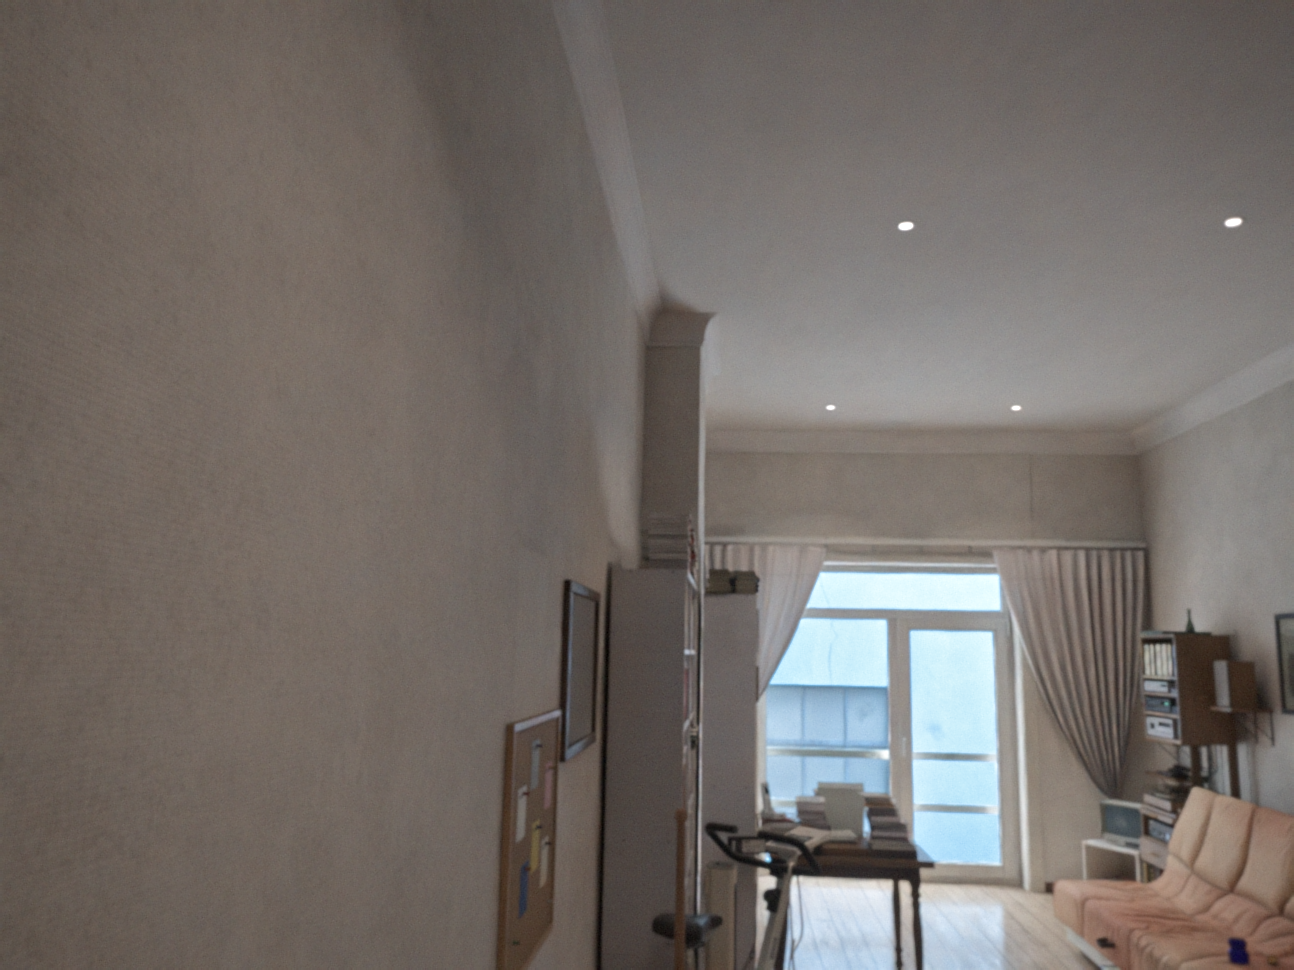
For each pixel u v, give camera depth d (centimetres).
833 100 331.0
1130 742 772.0
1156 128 344.1
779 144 360.3
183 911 86.9
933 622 814.7
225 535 93.7
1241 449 644.4
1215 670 628.2
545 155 251.9
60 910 70.9
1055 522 803.4
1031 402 714.7
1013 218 416.8
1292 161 364.7
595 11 285.2
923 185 389.3
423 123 152.5
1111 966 537.5
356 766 127.1
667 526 389.2
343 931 123.2
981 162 370.3
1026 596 784.2
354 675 126.2
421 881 154.5
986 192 394.0
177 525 85.5
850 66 311.7
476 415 185.7
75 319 72.0
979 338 574.1
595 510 350.7
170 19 83.8
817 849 500.1
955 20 288.1
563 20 269.2
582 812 325.1
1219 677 623.0
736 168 378.8
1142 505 798.5
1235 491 651.7
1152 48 299.3
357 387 126.4
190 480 87.5
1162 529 761.2
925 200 402.0
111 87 76.0
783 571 803.4
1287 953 470.8
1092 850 721.8
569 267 290.5
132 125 78.6
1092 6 280.7
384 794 137.6
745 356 618.4
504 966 204.8
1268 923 498.6
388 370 137.8
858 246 448.6
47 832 69.5
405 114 144.1
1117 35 293.4
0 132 64.5
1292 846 501.6
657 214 420.1
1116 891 591.4
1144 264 462.2
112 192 76.2
